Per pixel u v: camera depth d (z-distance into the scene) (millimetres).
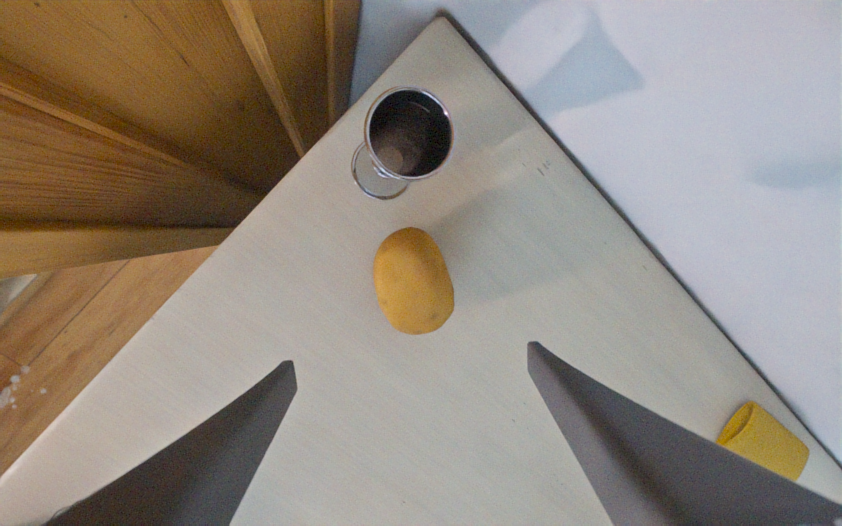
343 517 267
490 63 265
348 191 246
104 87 178
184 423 238
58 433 224
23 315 960
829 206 174
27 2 124
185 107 247
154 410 234
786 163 172
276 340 245
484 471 287
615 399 88
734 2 138
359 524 270
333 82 420
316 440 257
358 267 252
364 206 249
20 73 138
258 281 240
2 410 971
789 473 343
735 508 57
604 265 291
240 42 242
